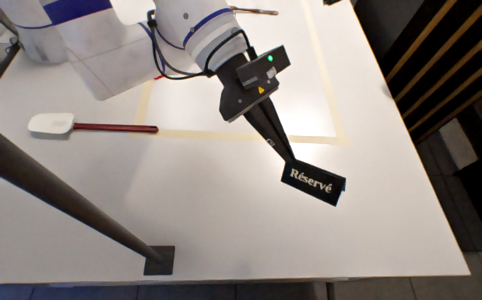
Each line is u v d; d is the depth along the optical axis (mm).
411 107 1284
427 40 955
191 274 533
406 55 1001
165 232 571
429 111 1321
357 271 569
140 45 431
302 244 588
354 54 979
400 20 933
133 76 443
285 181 466
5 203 569
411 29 915
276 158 701
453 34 932
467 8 848
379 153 745
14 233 539
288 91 840
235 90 397
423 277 1282
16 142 648
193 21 362
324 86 869
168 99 771
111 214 580
